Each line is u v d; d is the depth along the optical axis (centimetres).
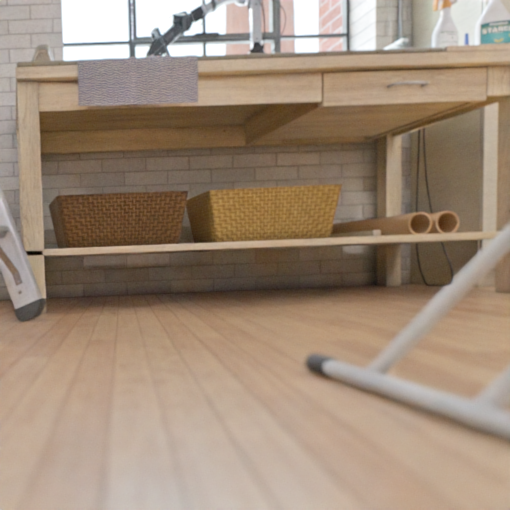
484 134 225.9
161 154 266.1
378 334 111.7
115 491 40.5
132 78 184.7
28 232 190.5
